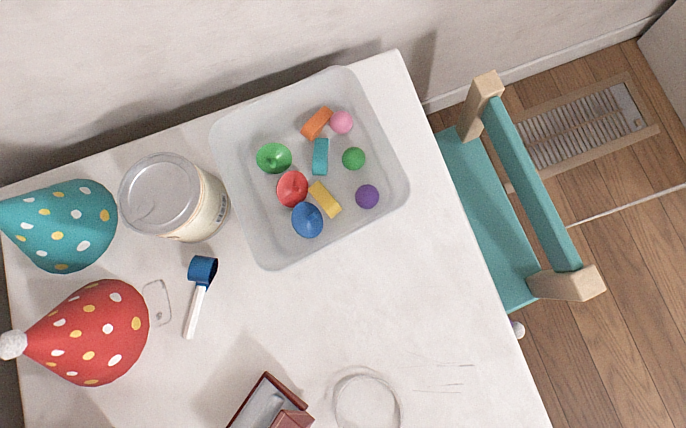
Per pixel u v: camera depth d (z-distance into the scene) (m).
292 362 0.608
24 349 0.486
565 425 1.019
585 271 0.626
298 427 0.520
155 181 0.567
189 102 0.741
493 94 0.700
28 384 0.597
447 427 0.589
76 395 0.594
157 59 0.613
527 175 0.672
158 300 0.628
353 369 0.606
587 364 1.055
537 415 0.594
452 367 0.608
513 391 0.601
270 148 0.663
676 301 1.096
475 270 0.644
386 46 0.821
